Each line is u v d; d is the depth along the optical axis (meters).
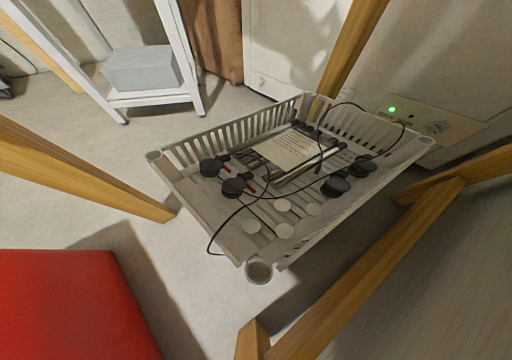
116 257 0.432
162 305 0.372
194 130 0.751
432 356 0.166
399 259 0.260
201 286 0.393
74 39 1.119
